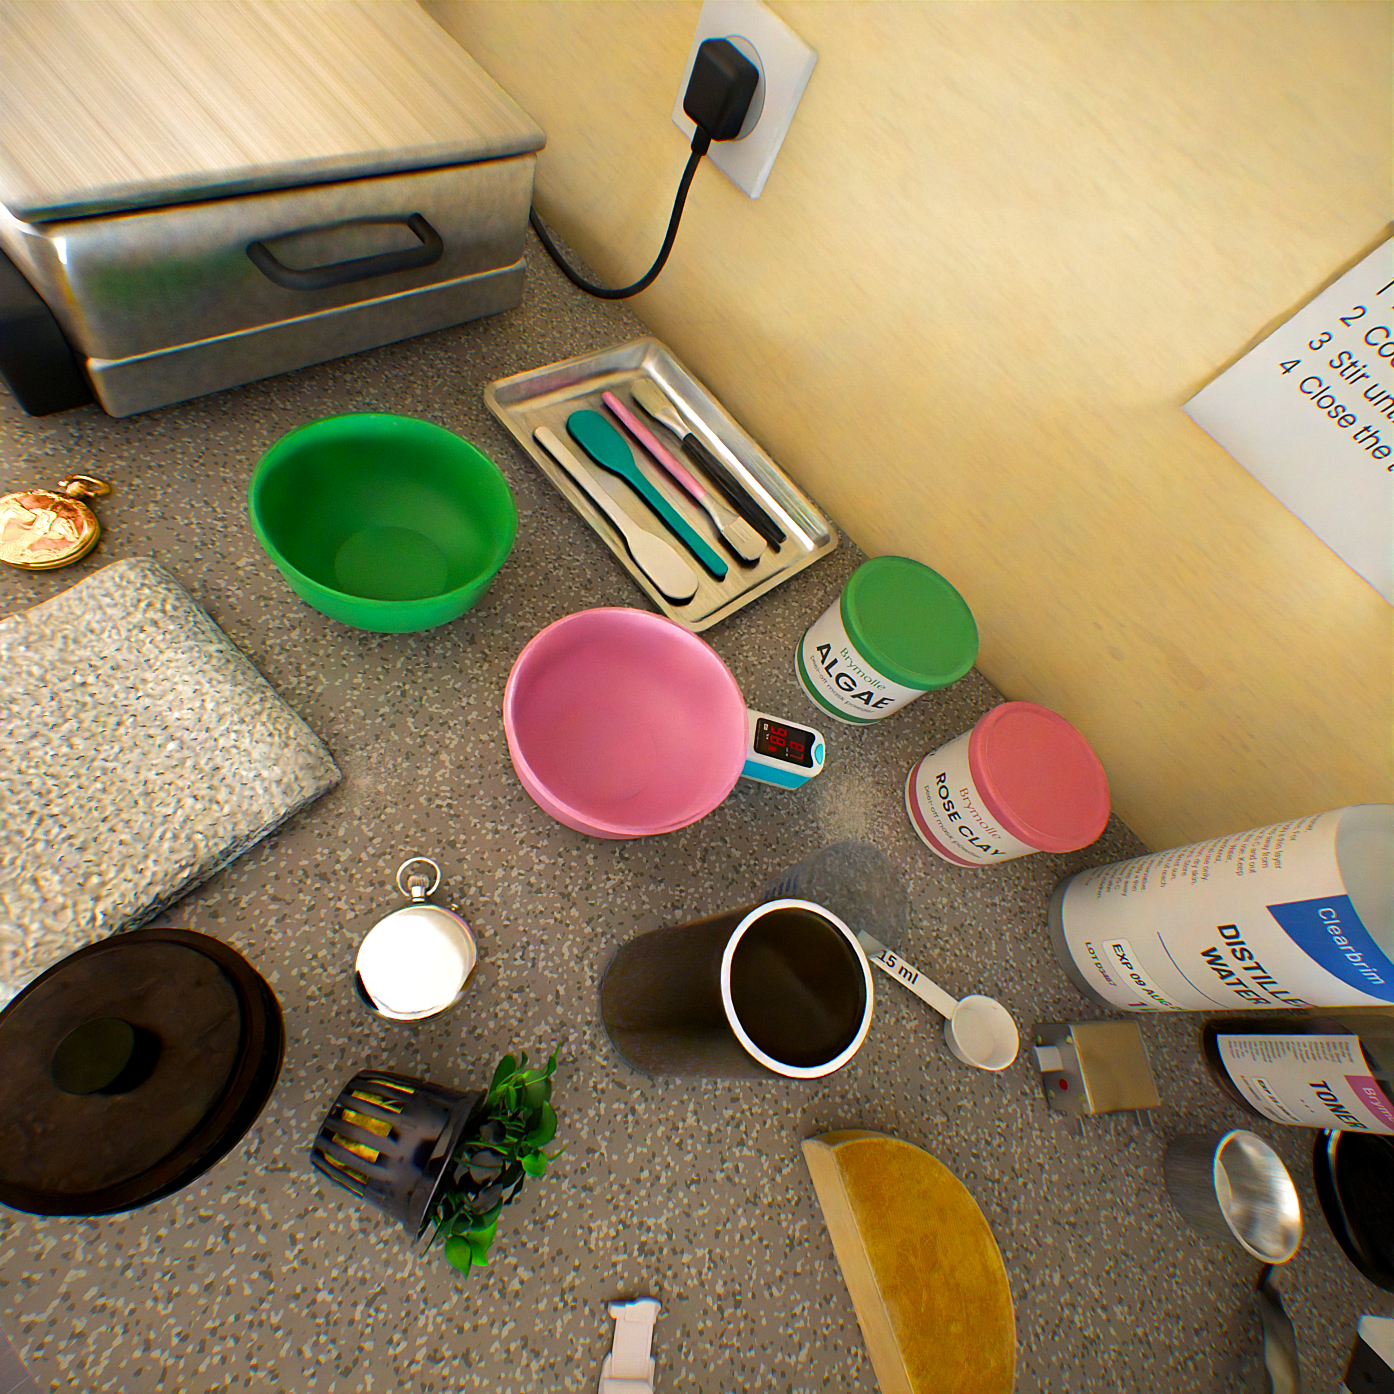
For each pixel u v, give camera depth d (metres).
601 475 0.493
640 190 0.535
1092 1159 0.399
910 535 0.533
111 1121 0.212
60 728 0.307
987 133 0.371
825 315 0.487
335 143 0.355
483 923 0.347
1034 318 0.401
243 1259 0.270
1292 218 0.313
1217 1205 0.374
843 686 0.439
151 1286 0.259
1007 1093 0.399
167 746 0.317
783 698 0.464
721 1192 0.332
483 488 0.402
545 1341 0.288
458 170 0.400
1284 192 0.310
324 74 0.375
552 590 0.442
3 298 0.324
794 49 0.404
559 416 0.504
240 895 0.319
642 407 0.535
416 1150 0.264
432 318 0.470
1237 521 0.386
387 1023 0.306
